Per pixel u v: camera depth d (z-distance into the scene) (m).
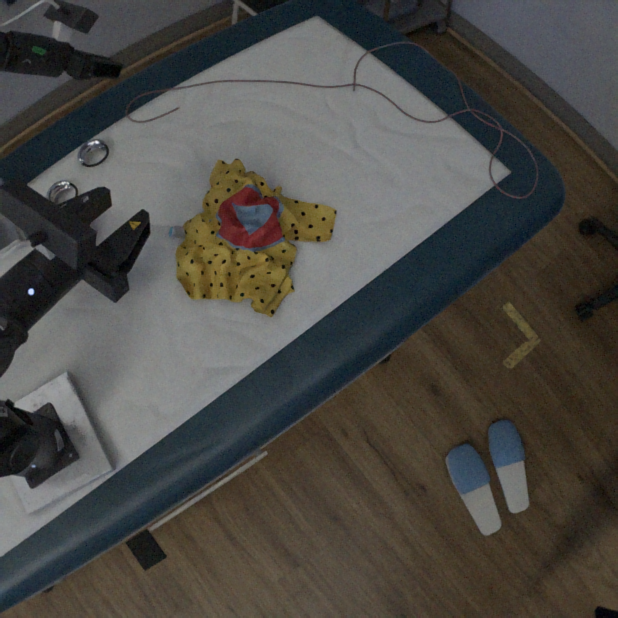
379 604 1.175
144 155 0.792
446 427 1.348
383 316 0.701
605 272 1.519
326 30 0.907
